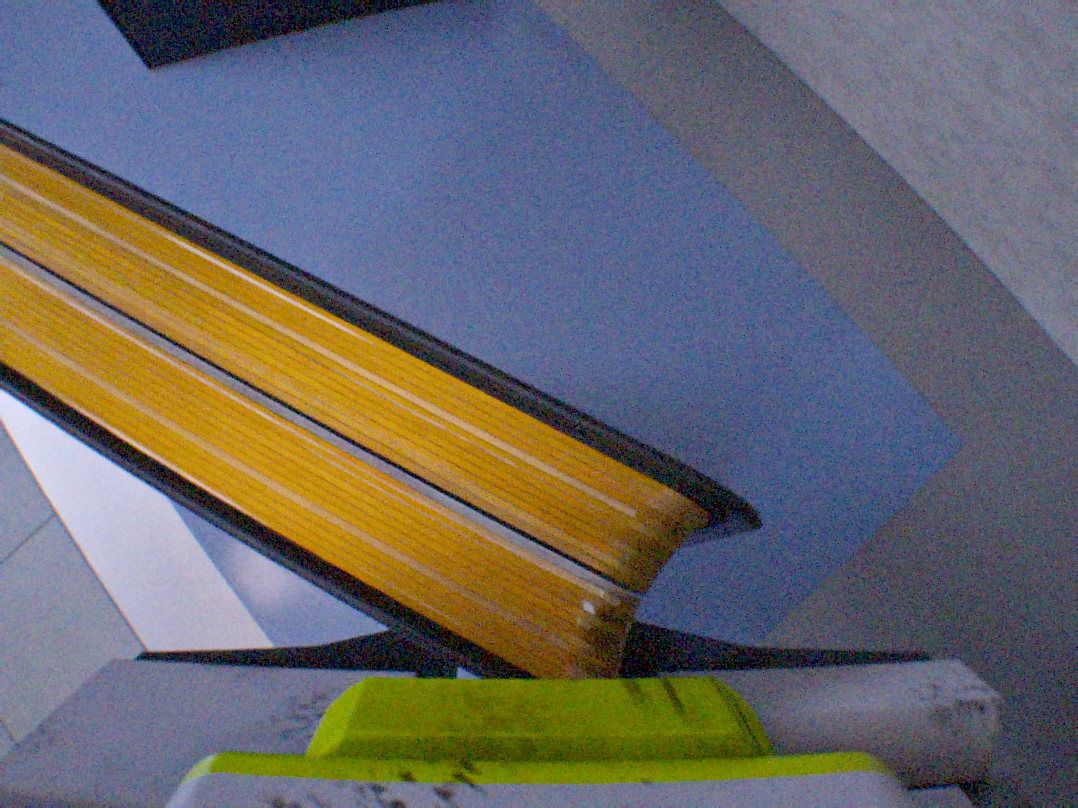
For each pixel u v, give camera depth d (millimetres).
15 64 355
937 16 257
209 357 80
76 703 81
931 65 276
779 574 300
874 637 297
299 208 334
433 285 325
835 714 83
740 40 348
